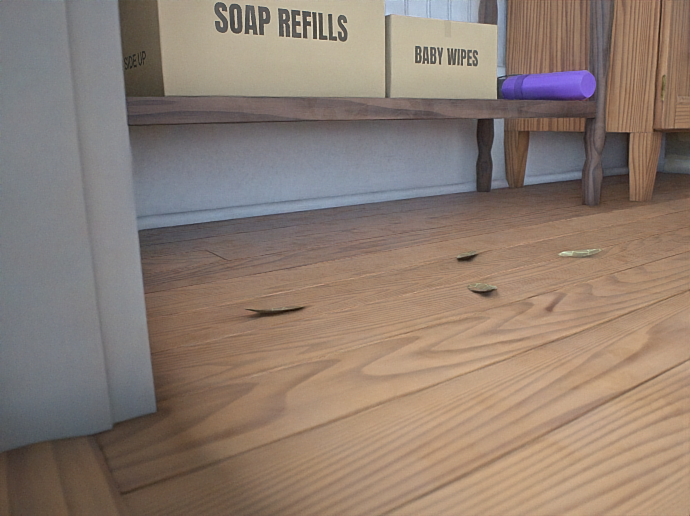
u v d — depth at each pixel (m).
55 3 0.273
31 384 0.297
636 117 1.146
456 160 1.362
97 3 0.289
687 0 1.106
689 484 0.264
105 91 0.299
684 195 1.259
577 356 0.415
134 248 0.322
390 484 0.273
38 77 0.275
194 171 1.009
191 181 1.009
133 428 0.327
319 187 1.160
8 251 0.281
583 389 0.364
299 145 1.118
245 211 1.060
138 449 0.306
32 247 0.287
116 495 0.264
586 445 0.300
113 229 0.314
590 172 1.111
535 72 1.330
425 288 0.594
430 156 1.314
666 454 0.289
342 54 0.776
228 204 1.056
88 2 0.287
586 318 0.494
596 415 0.331
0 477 0.271
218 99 0.658
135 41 0.695
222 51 0.676
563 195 1.287
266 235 0.889
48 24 0.273
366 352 0.432
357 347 0.445
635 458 0.287
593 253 0.709
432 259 0.715
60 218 0.292
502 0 1.390
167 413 0.344
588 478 0.272
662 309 0.512
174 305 0.552
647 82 1.117
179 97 0.633
